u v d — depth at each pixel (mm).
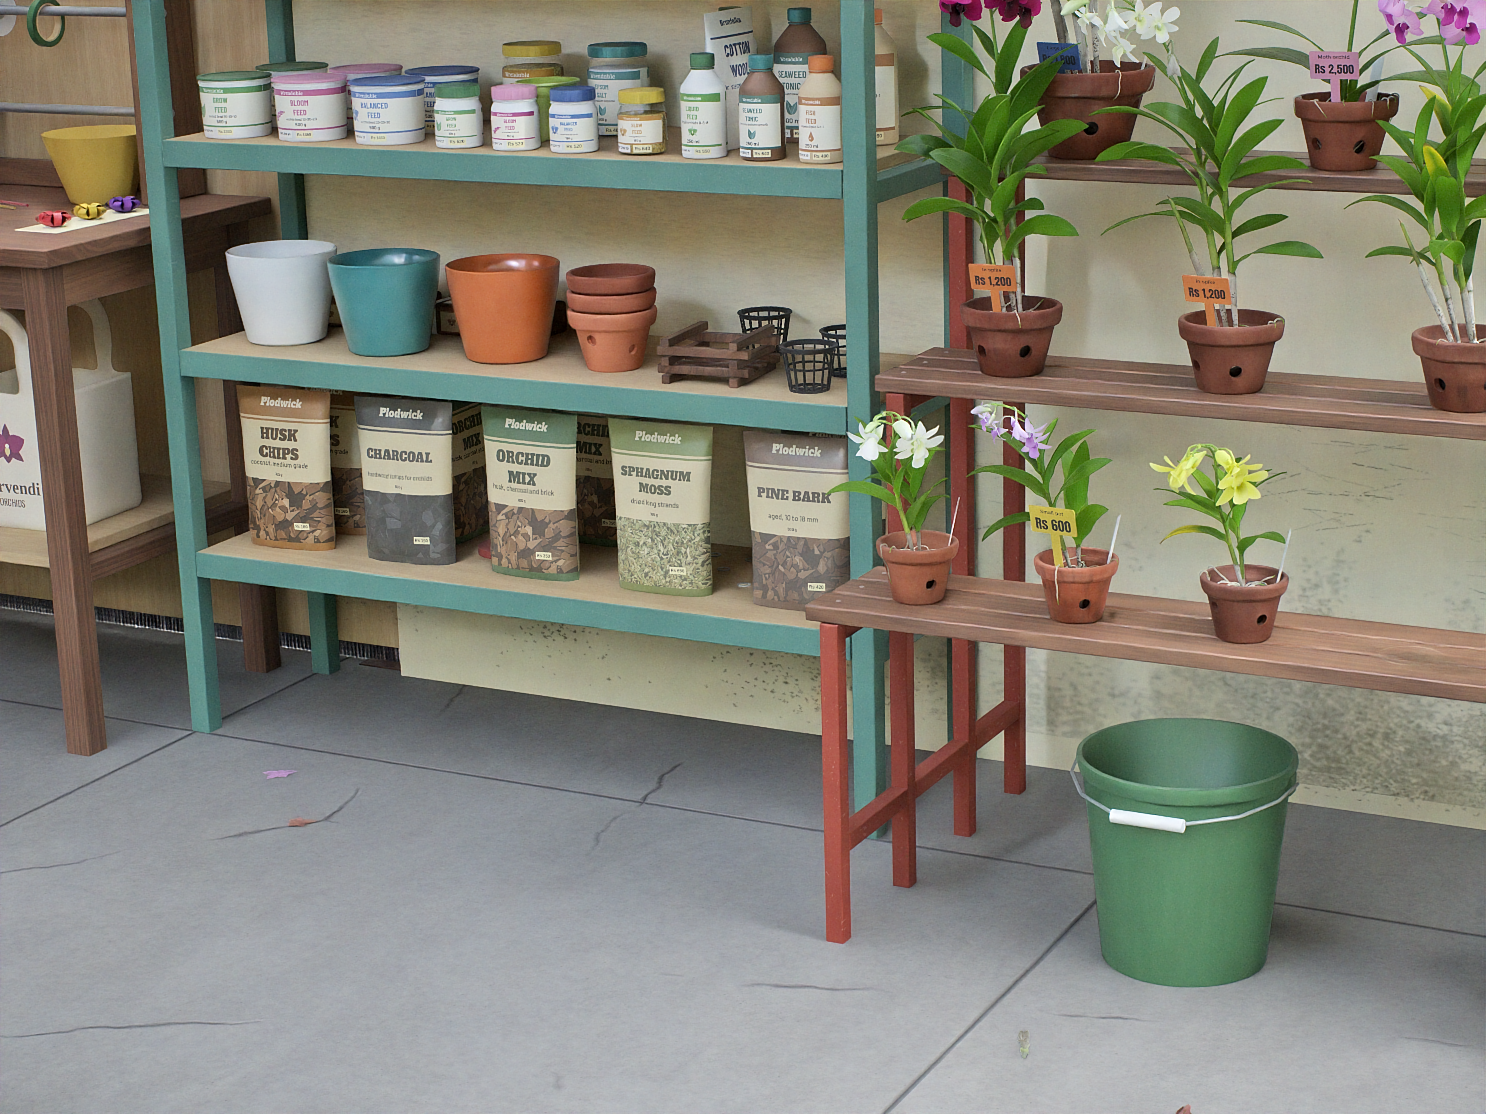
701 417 3970
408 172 4093
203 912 3823
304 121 4201
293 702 4676
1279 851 3514
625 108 4150
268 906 3837
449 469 4311
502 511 4255
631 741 4442
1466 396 3356
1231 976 3509
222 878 3939
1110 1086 3250
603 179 3947
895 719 3779
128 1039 3445
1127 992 3494
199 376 4365
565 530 4215
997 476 4193
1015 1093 3240
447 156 4056
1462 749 3967
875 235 3804
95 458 4564
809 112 3813
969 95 4035
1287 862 3886
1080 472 3409
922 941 3662
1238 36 3860
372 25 4474
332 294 4518
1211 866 3442
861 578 3671
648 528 4136
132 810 4208
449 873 3933
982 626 3454
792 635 3990
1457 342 3394
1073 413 4112
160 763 4405
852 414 3859
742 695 4495
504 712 4596
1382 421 3370
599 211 4368
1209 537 4062
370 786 4279
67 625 4396
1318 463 3960
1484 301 3796
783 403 3904
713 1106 3230
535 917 3774
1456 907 3720
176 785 4307
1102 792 3477
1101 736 3613
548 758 4377
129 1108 3266
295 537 4442
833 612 3544
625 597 4148
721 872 3909
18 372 4477
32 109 4742
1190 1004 3456
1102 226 4019
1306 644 3346
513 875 3919
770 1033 3410
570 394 4061
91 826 4149
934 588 3536
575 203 4384
